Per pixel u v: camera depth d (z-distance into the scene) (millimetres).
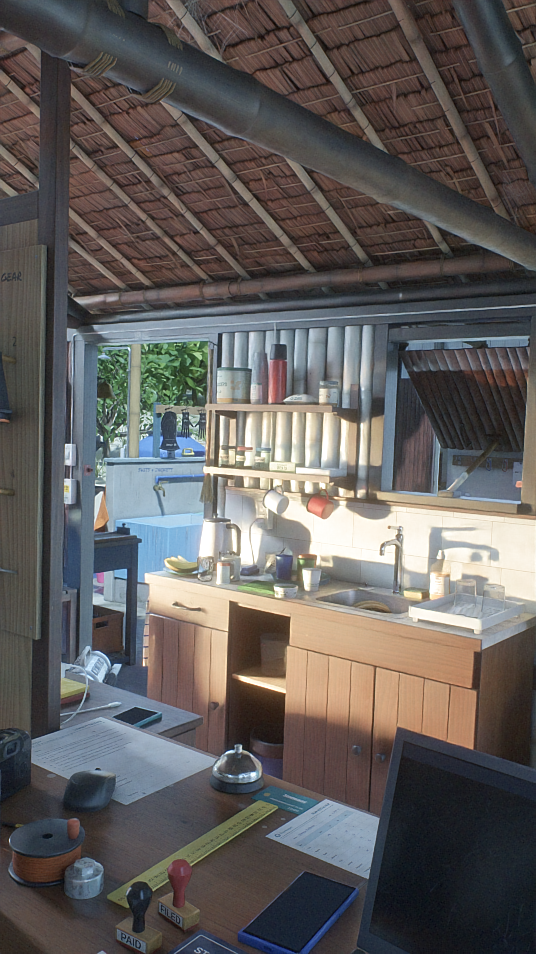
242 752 1272
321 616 2927
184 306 4354
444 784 835
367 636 2835
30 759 1235
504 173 2739
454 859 811
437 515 3181
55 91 1419
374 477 3364
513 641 2797
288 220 3358
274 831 1124
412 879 833
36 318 1454
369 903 857
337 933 903
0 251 1535
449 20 2264
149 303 4221
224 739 3261
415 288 3243
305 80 2638
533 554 2953
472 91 2466
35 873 974
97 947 865
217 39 2589
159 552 6473
